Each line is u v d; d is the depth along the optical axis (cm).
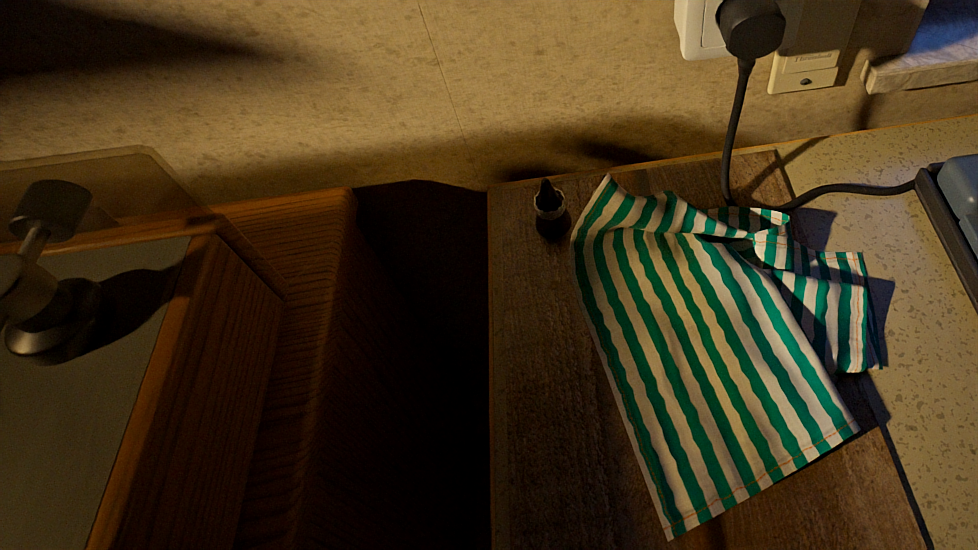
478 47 45.1
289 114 46.5
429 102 48.2
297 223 47.8
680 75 51.2
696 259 46.0
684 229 47.2
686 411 41.5
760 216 50.8
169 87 42.7
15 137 43.4
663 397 42.1
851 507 38.1
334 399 45.0
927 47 55.1
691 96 53.4
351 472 46.3
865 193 53.2
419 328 68.4
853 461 39.7
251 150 48.4
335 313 44.1
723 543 36.8
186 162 48.1
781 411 40.4
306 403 39.3
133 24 38.7
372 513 49.1
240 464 35.0
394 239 60.7
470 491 81.8
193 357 32.2
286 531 34.9
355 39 42.6
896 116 61.2
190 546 30.2
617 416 41.4
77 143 44.8
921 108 61.0
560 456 39.8
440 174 54.8
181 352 31.4
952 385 43.2
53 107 42.1
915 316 46.4
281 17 40.3
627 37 47.1
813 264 48.5
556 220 48.9
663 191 51.8
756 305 44.4
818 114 58.6
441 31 43.5
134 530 26.9
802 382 41.3
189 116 44.8
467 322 76.4
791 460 38.8
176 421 30.4
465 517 77.5
